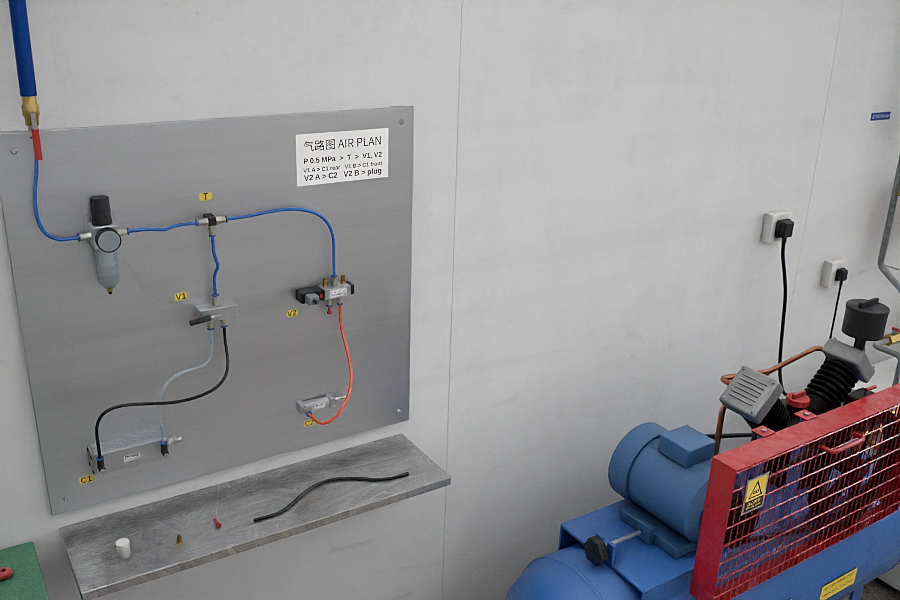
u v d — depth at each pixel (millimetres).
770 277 2610
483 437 2162
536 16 1846
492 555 2323
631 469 1979
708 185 2321
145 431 1639
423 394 2011
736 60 2227
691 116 2201
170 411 1654
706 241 2391
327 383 1831
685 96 2167
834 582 2120
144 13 1420
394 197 1775
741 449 1783
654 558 1894
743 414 2030
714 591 1809
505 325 2081
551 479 2354
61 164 1407
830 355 2251
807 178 2555
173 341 1613
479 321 2033
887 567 2297
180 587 1816
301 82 1608
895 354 2618
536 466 2304
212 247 1566
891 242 2935
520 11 1820
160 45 1451
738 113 2296
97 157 1434
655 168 2190
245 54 1534
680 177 2251
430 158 1816
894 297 3066
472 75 1807
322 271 1739
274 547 1918
